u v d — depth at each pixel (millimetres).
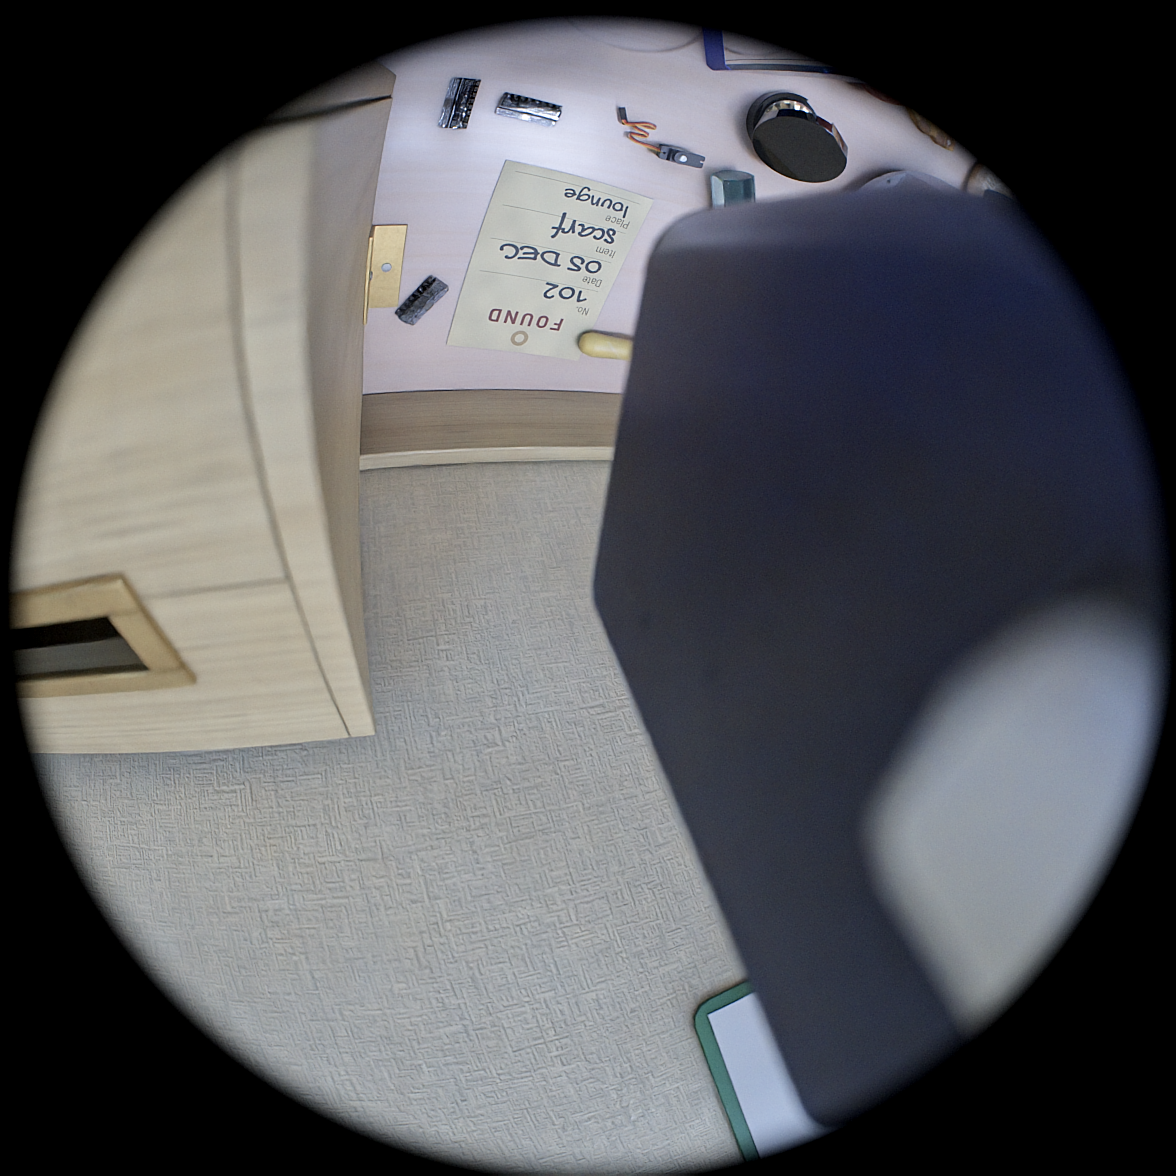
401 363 321
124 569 84
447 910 189
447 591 279
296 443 81
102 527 73
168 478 73
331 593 120
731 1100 151
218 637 118
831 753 53
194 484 78
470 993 169
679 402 91
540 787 234
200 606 106
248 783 191
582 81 177
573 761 245
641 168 239
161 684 120
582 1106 144
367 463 304
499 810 222
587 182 242
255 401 70
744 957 66
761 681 68
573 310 326
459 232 252
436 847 204
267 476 85
